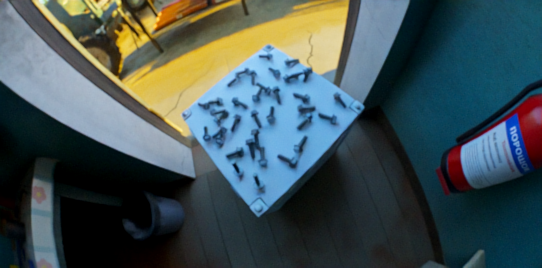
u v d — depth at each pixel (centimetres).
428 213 58.8
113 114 46.6
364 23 50.2
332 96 49.8
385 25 41.3
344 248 67.1
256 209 39.6
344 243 68.1
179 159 83.4
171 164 74.6
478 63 23.3
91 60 41.3
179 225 79.5
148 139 63.6
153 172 68.0
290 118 49.2
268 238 75.0
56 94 23.8
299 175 42.6
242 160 46.6
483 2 13.0
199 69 128.0
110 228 86.6
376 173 78.2
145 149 59.7
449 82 36.6
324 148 44.2
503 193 18.9
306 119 46.4
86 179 51.8
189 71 129.5
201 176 92.9
